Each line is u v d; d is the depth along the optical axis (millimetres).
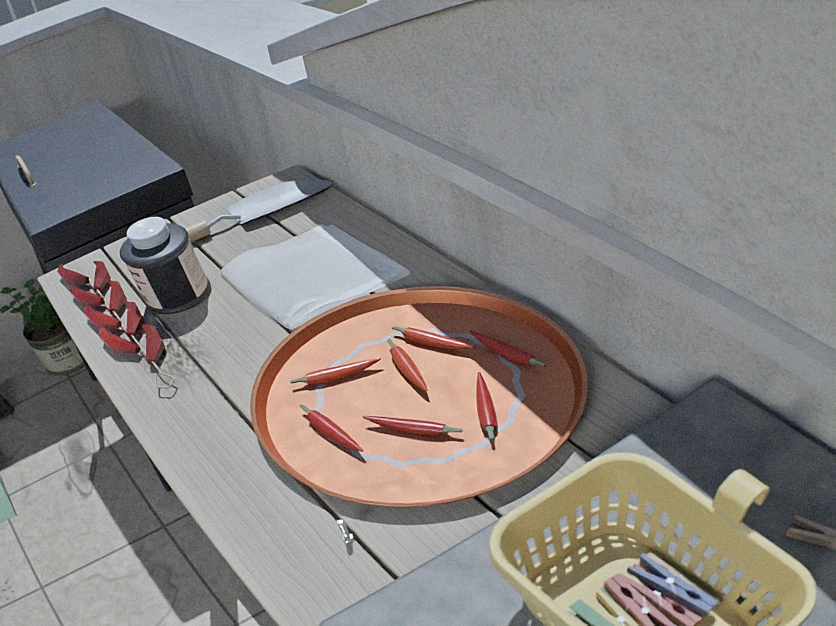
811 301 601
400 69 901
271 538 727
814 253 572
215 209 1197
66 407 1988
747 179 589
